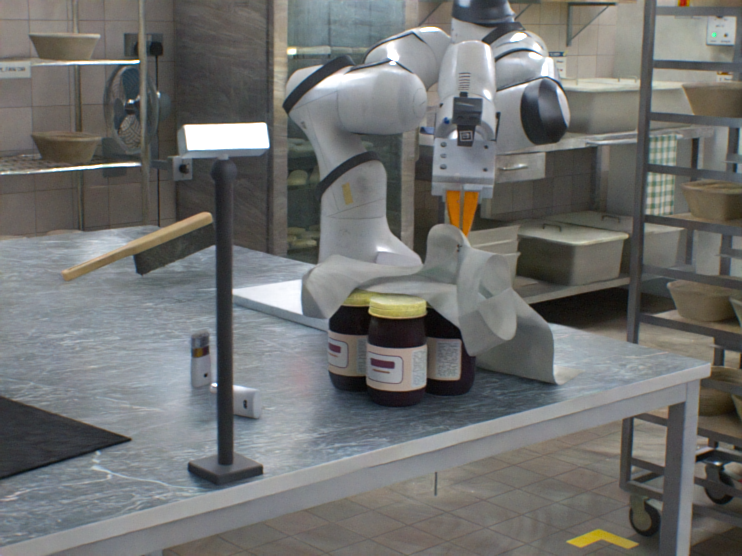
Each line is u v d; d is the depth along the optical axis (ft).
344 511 12.572
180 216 16.994
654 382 6.089
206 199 16.523
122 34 16.240
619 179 22.922
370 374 5.548
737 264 21.384
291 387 5.836
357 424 5.325
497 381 5.981
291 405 5.569
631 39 22.391
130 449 4.981
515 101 6.599
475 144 6.281
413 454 5.152
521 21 21.028
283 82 15.368
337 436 5.170
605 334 19.741
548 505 12.804
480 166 6.201
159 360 6.254
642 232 11.582
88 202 16.276
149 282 8.043
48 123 15.752
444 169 6.192
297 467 4.811
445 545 11.802
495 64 7.294
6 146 15.435
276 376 6.009
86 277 8.165
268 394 5.724
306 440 5.116
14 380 5.881
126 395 5.678
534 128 6.570
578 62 22.119
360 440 5.126
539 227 20.558
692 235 21.175
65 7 15.671
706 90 11.256
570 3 21.640
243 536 11.936
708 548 11.823
